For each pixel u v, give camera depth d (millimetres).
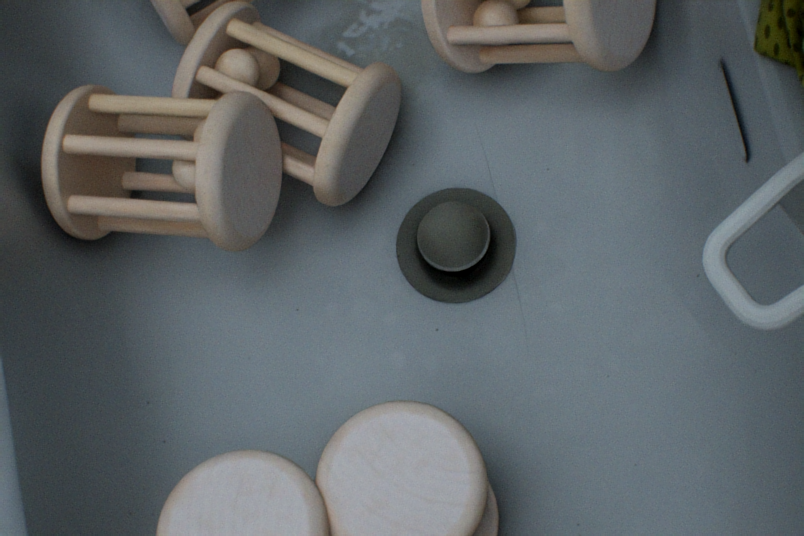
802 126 822
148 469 938
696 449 924
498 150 994
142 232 947
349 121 925
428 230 964
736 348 916
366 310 975
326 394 962
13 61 947
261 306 981
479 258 960
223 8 959
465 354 961
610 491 928
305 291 982
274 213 945
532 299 965
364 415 853
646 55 978
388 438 847
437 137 1001
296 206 998
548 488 933
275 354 972
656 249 958
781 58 828
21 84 949
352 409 958
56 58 993
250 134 912
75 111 926
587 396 945
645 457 930
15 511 811
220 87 946
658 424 934
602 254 967
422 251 963
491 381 954
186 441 955
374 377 962
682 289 946
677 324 944
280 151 945
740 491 907
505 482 936
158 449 947
